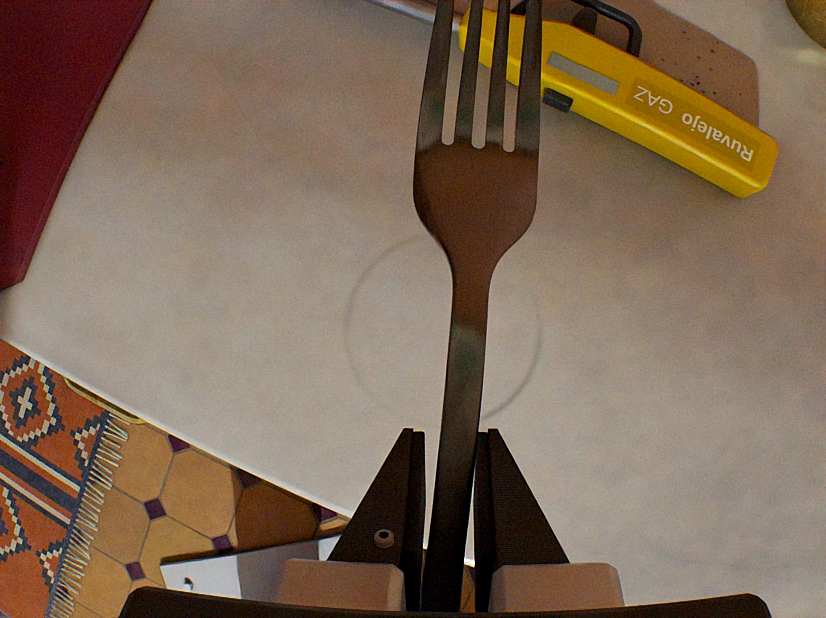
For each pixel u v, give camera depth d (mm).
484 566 84
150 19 271
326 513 1046
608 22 251
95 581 1078
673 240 243
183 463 1075
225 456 255
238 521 1059
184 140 265
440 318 250
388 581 71
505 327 247
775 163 241
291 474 251
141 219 264
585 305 245
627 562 237
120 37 269
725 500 234
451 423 103
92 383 262
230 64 265
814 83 240
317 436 251
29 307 267
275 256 257
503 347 247
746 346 238
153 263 262
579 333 245
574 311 245
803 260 237
